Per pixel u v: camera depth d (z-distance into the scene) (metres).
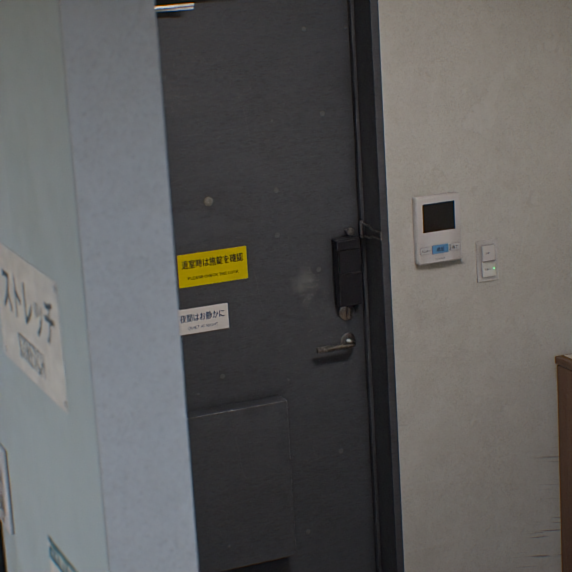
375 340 4.755
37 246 1.903
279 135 4.583
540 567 5.048
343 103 4.639
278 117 4.572
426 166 4.642
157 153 1.744
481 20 4.623
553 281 4.875
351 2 4.568
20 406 2.111
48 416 1.974
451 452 4.849
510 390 4.888
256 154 4.567
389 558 4.882
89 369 1.766
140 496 1.810
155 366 1.788
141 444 1.799
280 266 4.658
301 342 4.727
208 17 4.440
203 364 4.623
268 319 4.674
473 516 4.920
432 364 4.769
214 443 4.615
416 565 4.875
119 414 1.782
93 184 1.724
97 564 1.855
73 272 1.770
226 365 4.651
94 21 1.692
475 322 4.798
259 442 4.668
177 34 4.416
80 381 1.809
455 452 4.854
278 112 4.569
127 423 1.788
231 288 4.613
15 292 2.041
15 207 1.978
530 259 4.830
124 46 1.709
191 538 1.843
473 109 4.666
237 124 4.529
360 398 4.835
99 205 1.730
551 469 4.996
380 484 4.866
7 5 1.872
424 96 4.599
